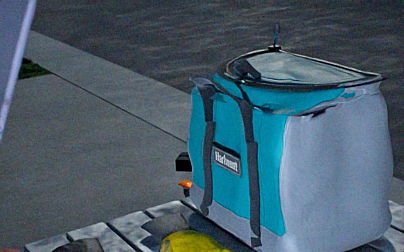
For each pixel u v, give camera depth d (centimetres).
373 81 97.1
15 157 345.4
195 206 116.9
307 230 96.6
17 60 41.8
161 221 110.2
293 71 103.1
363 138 97.8
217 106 106.9
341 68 105.0
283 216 95.3
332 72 103.1
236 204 103.7
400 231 108.0
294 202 94.3
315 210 96.2
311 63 108.8
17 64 41.9
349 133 97.3
